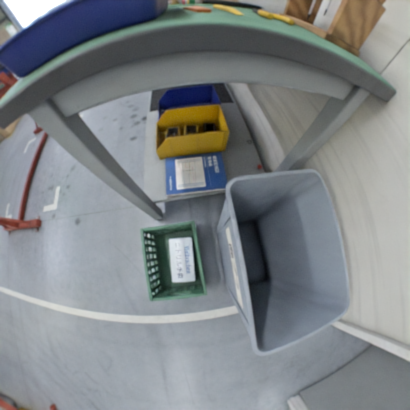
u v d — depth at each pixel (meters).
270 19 0.135
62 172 0.991
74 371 0.449
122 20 0.079
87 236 0.828
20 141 1.206
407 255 0.133
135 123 1.141
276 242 0.648
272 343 0.240
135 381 0.499
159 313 0.697
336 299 0.281
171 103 0.874
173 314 0.699
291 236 0.529
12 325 0.465
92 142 0.249
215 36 0.092
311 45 0.089
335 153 0.345
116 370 0.518
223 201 0.919
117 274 0.762
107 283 0.738
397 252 0.160
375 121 0.185
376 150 0.205
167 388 0.497
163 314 0.696
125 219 0.874
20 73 0.072
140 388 0.478
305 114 0.428
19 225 0.756
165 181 0.739
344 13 0.074
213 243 0.838
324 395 0.317
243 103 0.937
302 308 0.349
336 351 0.529
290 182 0.410
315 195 0.386
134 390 0.465
